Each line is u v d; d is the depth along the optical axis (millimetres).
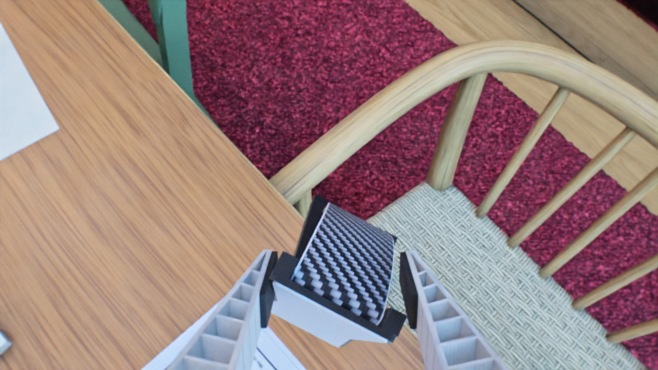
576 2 1391
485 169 1319
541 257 1237
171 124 496
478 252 765
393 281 748
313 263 170
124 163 478
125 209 462
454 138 696
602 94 543
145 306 432
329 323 186
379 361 425
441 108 1376
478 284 748
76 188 467
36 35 526
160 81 513
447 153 723
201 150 487
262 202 471
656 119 524
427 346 139
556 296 742
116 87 508
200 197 470
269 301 165
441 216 782
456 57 567
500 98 1400
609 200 1301
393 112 559
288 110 1348
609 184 1319
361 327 161
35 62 514
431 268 756
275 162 1298
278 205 471
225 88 1368
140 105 502
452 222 780
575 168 1333
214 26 1433
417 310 157
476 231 777
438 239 772
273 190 476
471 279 753
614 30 1358
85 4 544
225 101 1347
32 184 466
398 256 759
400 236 770
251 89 1369
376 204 1263
